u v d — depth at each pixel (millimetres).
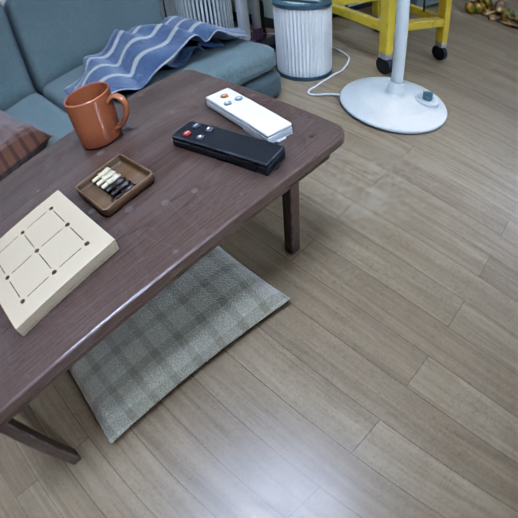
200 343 652
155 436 599
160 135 617
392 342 680
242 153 533
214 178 535
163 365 625
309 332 709
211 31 995
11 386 353
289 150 562
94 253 443
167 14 1555
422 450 546
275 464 560
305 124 603
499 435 534
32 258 446
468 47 1545
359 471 539
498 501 456
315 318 726
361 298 744
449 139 1049
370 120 1086
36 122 947
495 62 1444
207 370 675
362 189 932
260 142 546
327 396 629
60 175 580
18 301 405
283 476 546
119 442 591
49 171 592
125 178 539
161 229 483
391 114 1081
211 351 661
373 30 1645
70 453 536
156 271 442
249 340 708
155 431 605
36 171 598
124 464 565
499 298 709
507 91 1259
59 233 470
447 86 1263
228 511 512
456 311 704
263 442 586
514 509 437
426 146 1029
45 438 485
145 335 653
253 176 531
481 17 1948
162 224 488
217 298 695
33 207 537
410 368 643
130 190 512
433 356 652
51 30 1062
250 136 558
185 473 556
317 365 667
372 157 1007
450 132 1072
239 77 1057
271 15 1629
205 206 502
